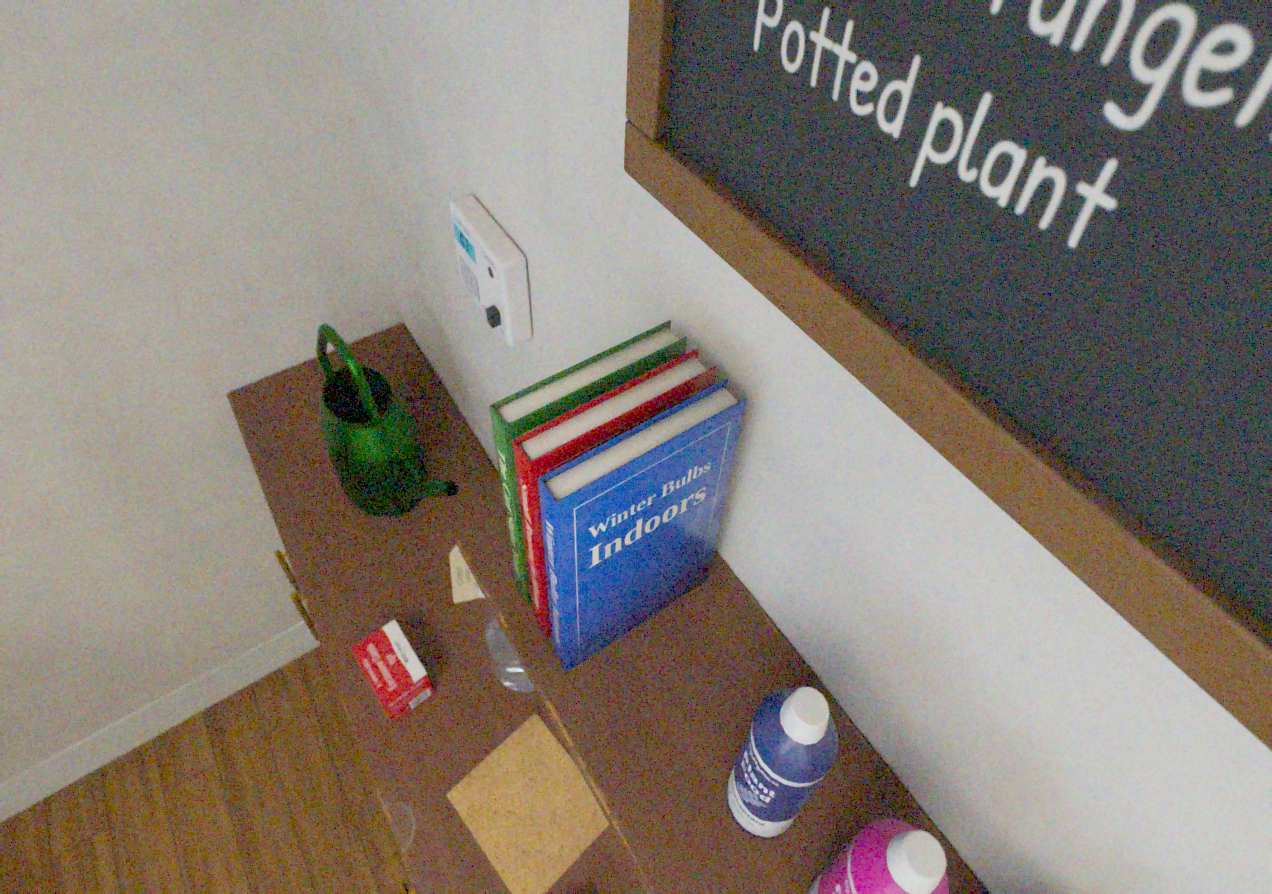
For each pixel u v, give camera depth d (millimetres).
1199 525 268
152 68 1025
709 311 519
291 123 1174
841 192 355
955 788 482
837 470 462
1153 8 222
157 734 1897
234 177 1175
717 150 424
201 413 1402
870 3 303
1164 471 272
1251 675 263
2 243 1051
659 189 474
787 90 360
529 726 1016
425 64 829
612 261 618
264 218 1243
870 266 357
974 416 325
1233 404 244
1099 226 259
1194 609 272
